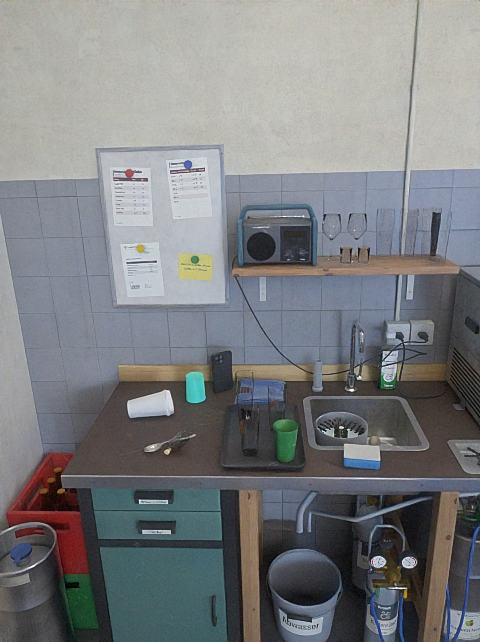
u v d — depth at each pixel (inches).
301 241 68.37
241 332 80.72
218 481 59.16
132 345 82.39
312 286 77.68
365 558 82.93
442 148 70.32
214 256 76.26
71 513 74.21
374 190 72.60
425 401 74.69
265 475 59.14
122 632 70.84
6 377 77.72
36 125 71.97
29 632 67.89
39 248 77.84
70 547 76.06
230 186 73.40
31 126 72.05
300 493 90.19
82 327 81.79
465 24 65.31
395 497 86.03
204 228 74.95
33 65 69.42
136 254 76.73
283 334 80.48
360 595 85.65
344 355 81.14
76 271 78.75
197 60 68.22
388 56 66.94
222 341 81.39
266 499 90.97
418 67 66.72
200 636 70.36
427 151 70.54
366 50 66.84
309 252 68.80
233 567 66.07
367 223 74.17
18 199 75.54
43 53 68.87
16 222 76.69
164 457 63.10
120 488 60.19
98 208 75.39
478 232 73.81
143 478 59.55
